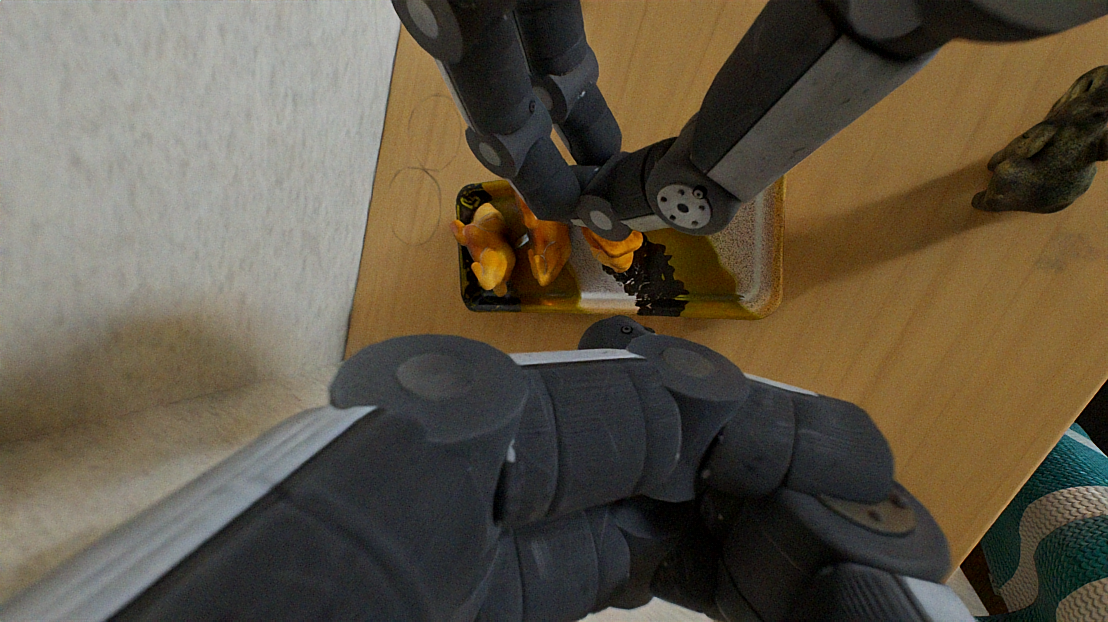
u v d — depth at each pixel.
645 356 0.067
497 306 0.294
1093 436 0.631
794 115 0.078
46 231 0.213
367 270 0.378
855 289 0.209
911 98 0.190
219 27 0.238
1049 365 0.180
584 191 0.146
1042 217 0.175
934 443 0.202
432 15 0.094
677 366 0.065
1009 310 0.183
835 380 0.218
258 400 0.325
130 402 0.274
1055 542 0.218
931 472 0.203
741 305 0.224
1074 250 0.172
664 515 0.075
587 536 0.069
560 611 0.065
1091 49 0.163
